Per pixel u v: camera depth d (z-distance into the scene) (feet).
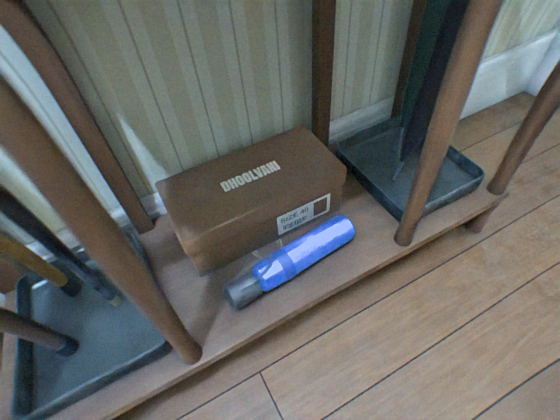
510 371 1.953
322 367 2.024
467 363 1.990
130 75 1.721
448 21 1.435
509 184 2.814
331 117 2.593
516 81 3.412
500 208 2.668
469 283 2.298
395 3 2.201
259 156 2.075
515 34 3.017
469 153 3.064
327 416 1.867
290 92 2.260
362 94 2.594
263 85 2.128
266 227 1.978
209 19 1.728
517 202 2.694
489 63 3.055
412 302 2.239
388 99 2.751
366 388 1.942
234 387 1.985
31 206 1.916
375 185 2.200
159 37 1.672
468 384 1.922
